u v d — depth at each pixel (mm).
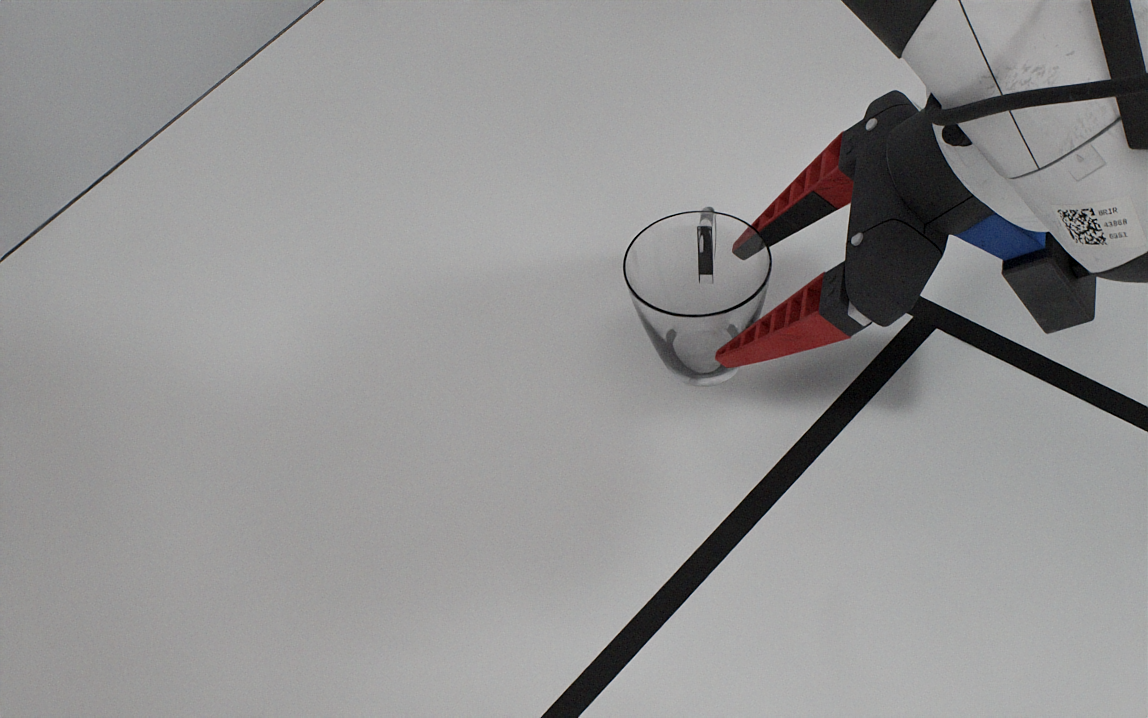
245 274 1256
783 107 1305
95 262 1270
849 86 1312
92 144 1294
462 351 1212
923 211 1071
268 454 1179
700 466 1154
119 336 1235
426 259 1254
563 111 1316
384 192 1287
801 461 1151
